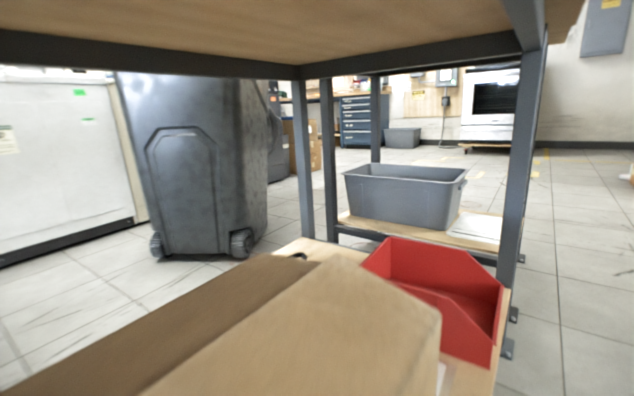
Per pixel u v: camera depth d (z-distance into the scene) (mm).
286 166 3165
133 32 520
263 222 1718
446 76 4473
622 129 3631
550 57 3845
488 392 513
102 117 1741
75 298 1215
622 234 1494
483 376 544
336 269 348
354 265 360
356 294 316
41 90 1519
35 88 1500
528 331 910
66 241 1680
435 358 310
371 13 490
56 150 1591
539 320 953
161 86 1260
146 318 326
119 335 301
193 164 1331
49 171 1577
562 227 1612
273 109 2835
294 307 287
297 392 216
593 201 1973
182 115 1282
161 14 438
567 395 710
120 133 1838
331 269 346
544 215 1788
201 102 1261
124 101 1292
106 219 1819
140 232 1882
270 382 220
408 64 802
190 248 1436
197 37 578
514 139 703
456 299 749
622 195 2056
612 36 3414
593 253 1333
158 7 409
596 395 706
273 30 559
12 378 847
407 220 1225
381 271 797
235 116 1289
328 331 268
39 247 1589
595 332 892
